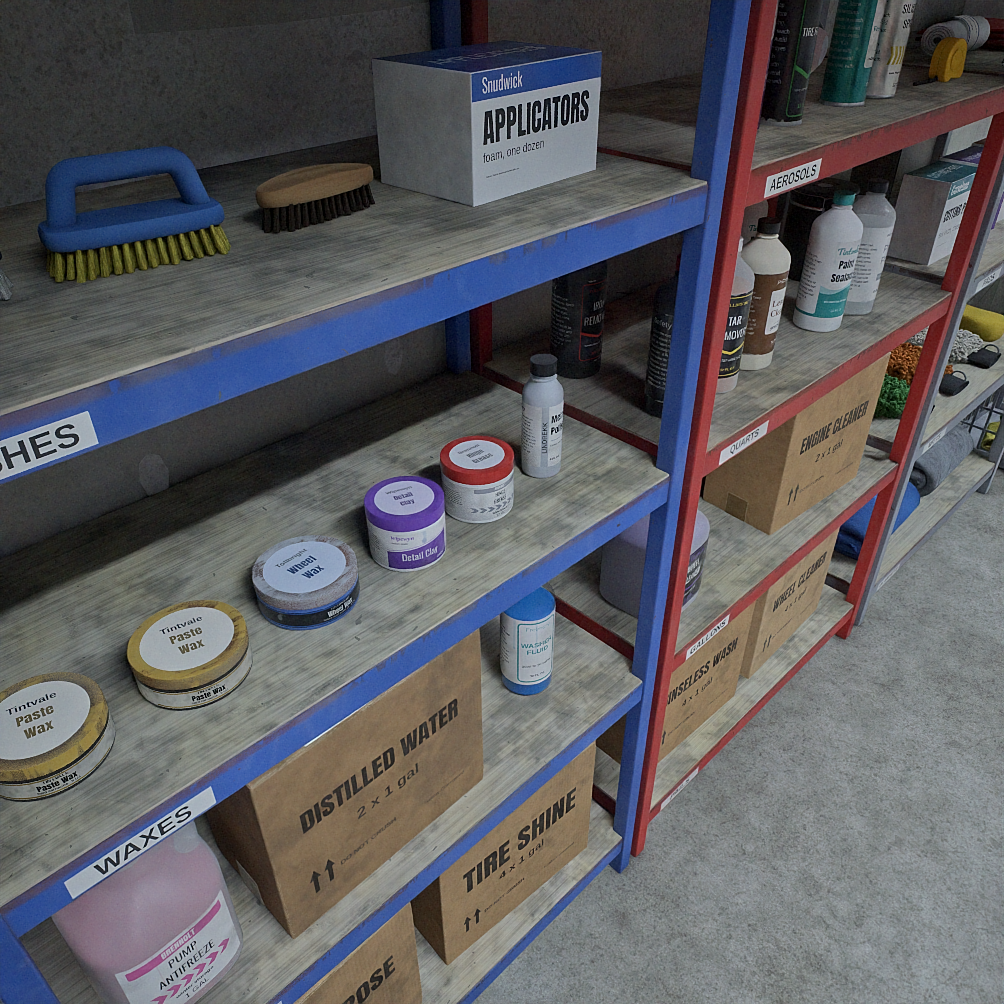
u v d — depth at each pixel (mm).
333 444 1204
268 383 622
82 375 537
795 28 1083
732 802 1818
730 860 1707
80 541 1020
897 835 1752
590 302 1294
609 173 947
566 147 909
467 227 787
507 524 1045
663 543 1202
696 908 1625
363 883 1085
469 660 1058
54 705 750
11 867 671
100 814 711
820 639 2059
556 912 1525
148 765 751
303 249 737
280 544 940
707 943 1570
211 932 934
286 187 761
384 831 1076
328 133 1076
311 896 1014
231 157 1000
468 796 1191
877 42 1228
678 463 1131
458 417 1267
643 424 1248
